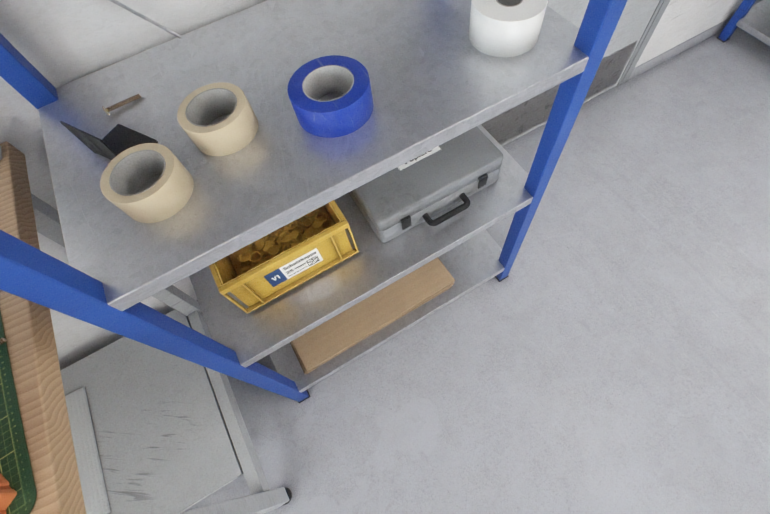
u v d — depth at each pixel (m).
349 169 0.571
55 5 0.637
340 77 0.615
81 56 0.710
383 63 0.666
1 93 0.688
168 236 0.542
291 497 1.223
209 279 0.962
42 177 0.837
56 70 0.706
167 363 1.248
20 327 0.552
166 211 0.545
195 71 0.693
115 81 0.697
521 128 1.727
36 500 0.453
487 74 0.637
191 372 1.230
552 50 0.652
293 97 0.573
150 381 1.226
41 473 0.465
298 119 0.603
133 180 0.571
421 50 0.674
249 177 0.578
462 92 0.623
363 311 1.320
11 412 0.498
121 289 0.511
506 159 1.058
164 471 1.110
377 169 0.581
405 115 0.610
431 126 0.596
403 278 1.362
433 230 0.978
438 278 1.353
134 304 0.531
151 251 0.533
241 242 0.548
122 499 1.085
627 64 1.777
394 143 0.586
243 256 0.947
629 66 1.801
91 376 1.246
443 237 0.967
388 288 1.350
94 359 1.270
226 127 0.559
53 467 0.469
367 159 0.577
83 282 0.479
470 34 0.665
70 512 0.458
